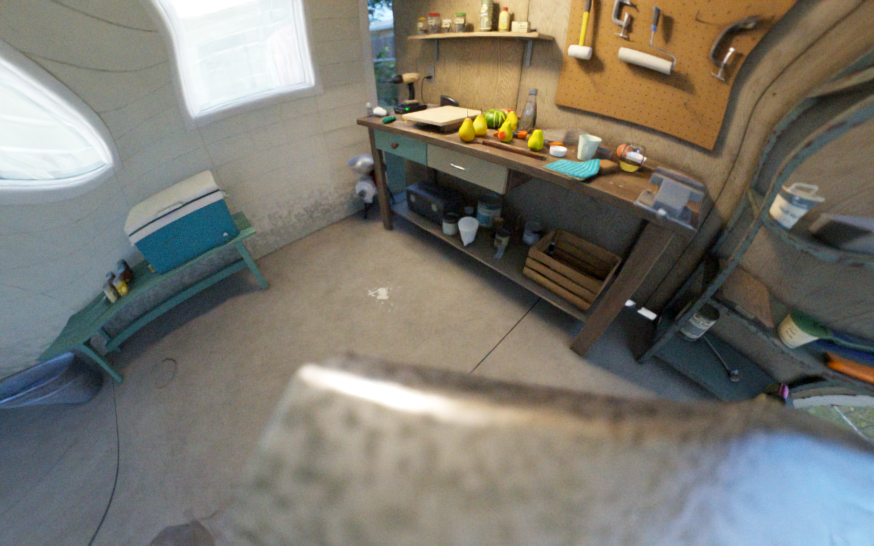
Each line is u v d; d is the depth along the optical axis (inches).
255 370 50.04
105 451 31.59
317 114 67.97
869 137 20.25
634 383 46.89
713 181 36.54
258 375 49.27
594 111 45.28
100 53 27.26
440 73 65.96
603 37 36.46
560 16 39.60
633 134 43.18
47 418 35.33
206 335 55.90
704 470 7.05
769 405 9.30
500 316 59.93
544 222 68.20
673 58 30.18
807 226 23.26
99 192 35.35
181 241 46.67
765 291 32.47
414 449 8.71
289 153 68.21
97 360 36.79
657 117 37.96
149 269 48.12
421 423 9.37
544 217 67.42
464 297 64.32
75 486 28.25
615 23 33.02
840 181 21.90
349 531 6.83
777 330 28.09
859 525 5.54
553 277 52.13
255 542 6.12
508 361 51.69
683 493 6.68
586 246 54.85
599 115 45.78
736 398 36.40
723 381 39.53
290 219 78.42
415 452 8.64
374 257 75.94
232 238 54.94
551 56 45.58
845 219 20.76
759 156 26.99
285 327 58.05
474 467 8.26
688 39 25.82
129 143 37.25
